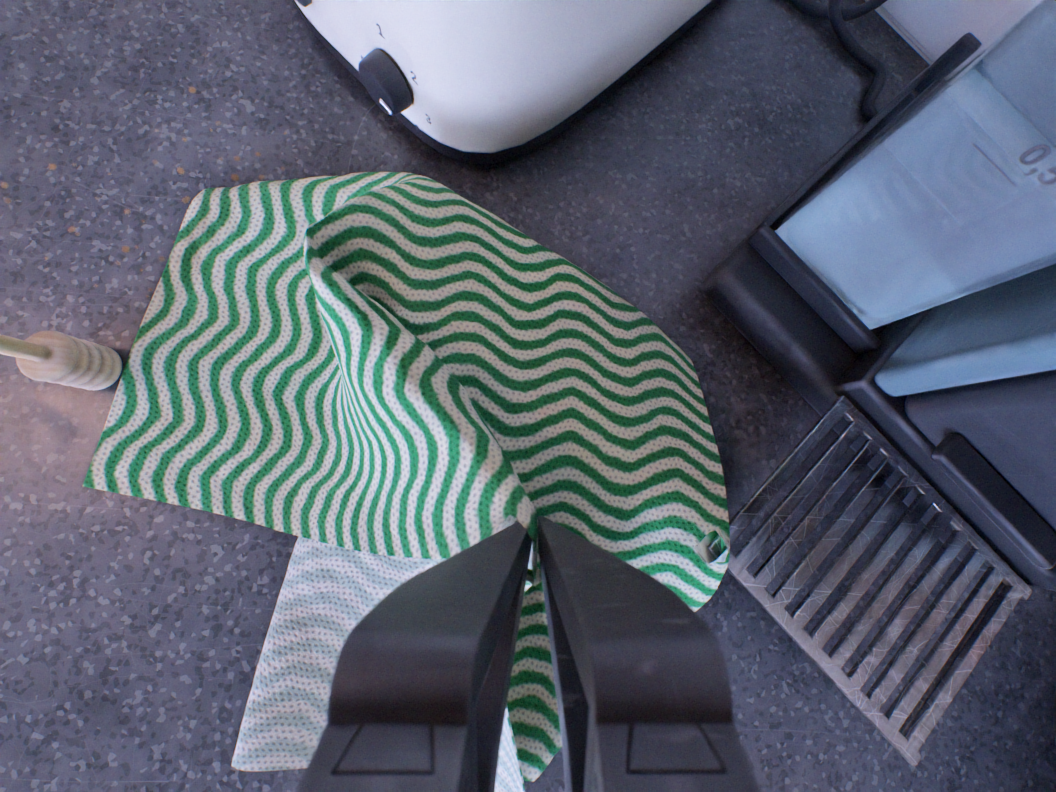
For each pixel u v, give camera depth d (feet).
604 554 0.335
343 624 0.617
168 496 0.642
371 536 0.553
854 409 0.661
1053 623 0.789
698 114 0.865
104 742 0.592
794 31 0.927
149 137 0.726
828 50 0.931
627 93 0.853
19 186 0.689
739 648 0.714
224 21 0.774
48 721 0.588
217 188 0.708
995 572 0.648
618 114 0.843
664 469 0.634
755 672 0.711
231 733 0.611
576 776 0.276
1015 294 0.522
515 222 0.782
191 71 0.752
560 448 0.618
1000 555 0.665
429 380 0.517
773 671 0.715
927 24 0.919
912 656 0.612
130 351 0.666
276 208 0.703
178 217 0.712
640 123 0.846
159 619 0.622
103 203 0.701
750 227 0.840
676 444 0.655
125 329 0.676
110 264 0.688
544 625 0.658
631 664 0.207
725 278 0.712
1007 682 0.761
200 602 0.631
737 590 0.728
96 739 0.591
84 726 0.592
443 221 0.667
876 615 0.615
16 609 0.603
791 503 0.626
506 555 0.334
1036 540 0.562
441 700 0.200
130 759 0.592
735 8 0.918
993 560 0.651
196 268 0.693
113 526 0.632
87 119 0.718
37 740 0.583
